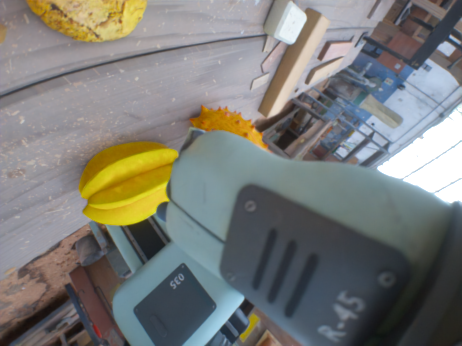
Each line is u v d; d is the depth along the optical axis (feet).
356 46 2.163
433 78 10.479
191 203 0.196
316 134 8.500
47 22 0.246
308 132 8.777
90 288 5.150
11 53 0.247
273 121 10.932
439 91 10.535
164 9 0.403
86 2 0.244
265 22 0.688
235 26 0.602
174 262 1.291
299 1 0.736
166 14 0.415
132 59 0.442
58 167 0.463
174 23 0.446
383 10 1.863
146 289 1.179
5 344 4.493
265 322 5.678
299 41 0.906
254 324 5.093
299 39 0.902
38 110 0.342
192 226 0.198
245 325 1.583
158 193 0.601
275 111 1.264
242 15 0.588
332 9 1.033
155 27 0.419
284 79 1.043
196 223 0.193
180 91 0.628
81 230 4.468
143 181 0.512
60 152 0.442
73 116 0.412
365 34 2.093
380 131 14.484
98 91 0.421
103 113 0.469
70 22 0.255
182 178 0.204
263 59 0.875
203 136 0.214
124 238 1.860
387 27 2.571
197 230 0.193
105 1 0.264
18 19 0.225
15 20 0.222
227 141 0.193
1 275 0.490
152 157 0.559
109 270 5.664
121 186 0.486
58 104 0.368
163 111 0.632
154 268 1.255
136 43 0.412
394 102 12.977
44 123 0.368
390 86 12.685
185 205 0.203
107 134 0.522
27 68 0.282
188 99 0.686
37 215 0.497
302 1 0.766
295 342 5.436
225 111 0.724
